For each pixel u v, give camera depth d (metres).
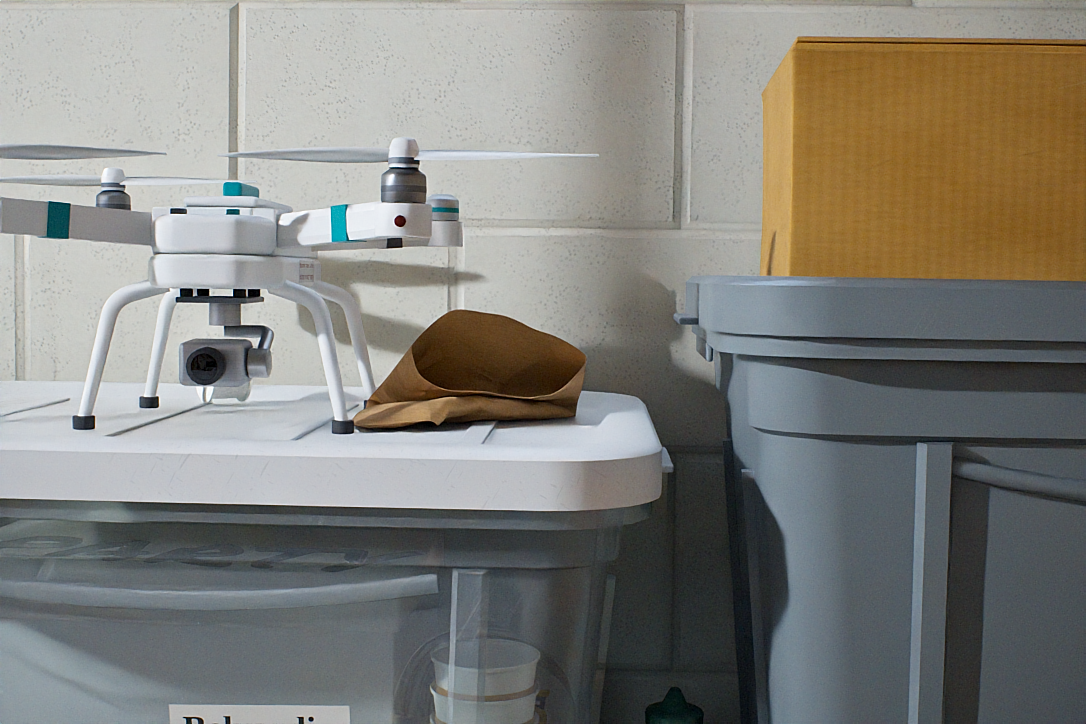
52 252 1.237
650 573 1.229
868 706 0.808
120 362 1.240
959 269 0.789
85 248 1.236
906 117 0.786
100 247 1.235
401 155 0.828
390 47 1.213
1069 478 0.780
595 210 1.213
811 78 0.789
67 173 1.232
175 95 1.223
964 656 0.800
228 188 0.956
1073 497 0.777
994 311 0.745
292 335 1.232
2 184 1.235
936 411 0.775
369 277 1.225
